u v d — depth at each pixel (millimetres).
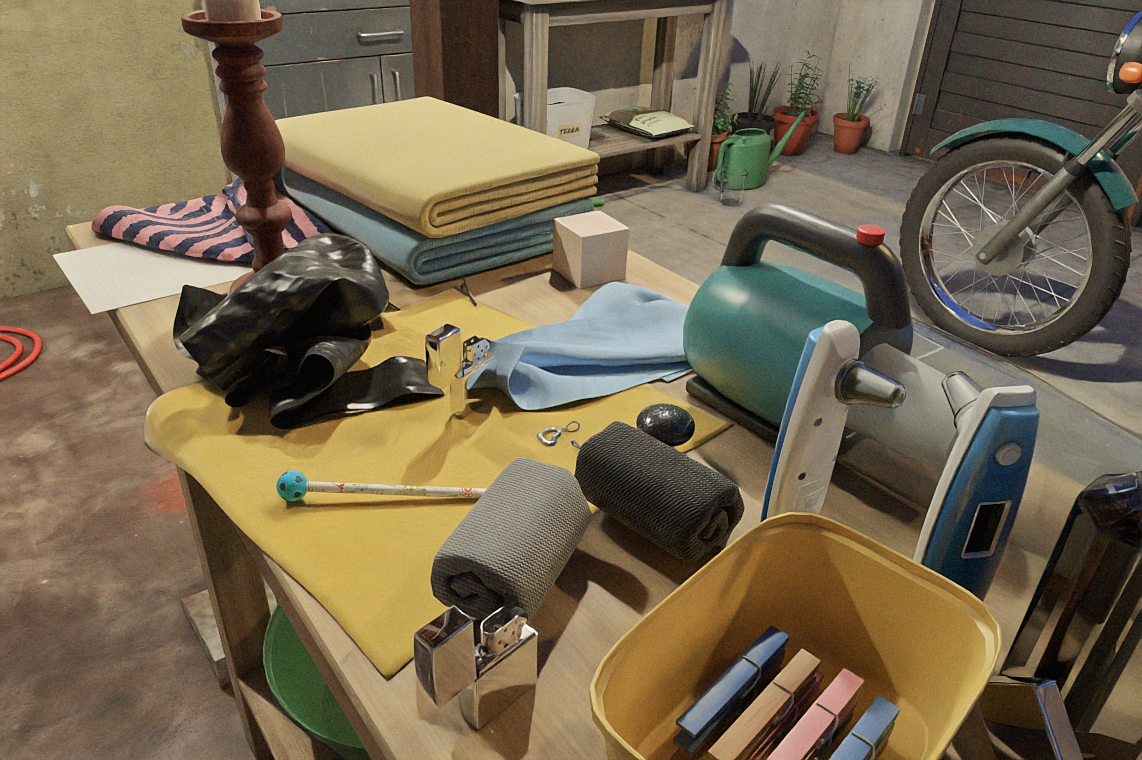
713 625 400
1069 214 3448
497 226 794
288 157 871
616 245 780
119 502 1747
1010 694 357
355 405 596
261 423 582
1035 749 348
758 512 520
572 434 583
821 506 475
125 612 1497
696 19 3614
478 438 575
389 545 483
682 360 660
